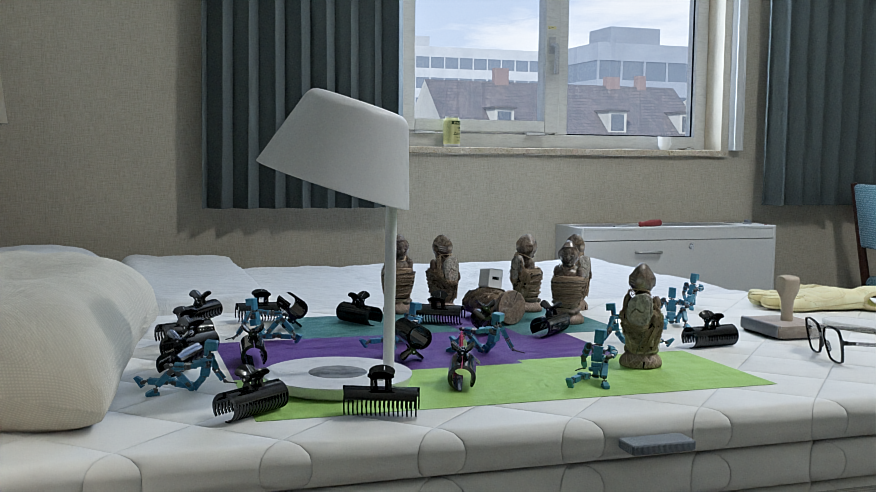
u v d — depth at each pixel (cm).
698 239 395.5
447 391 123.7
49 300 112.8
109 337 113.7
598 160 393.7
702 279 387.1
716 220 413.0
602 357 131.8
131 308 135.0
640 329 136.9
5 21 322.7
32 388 101.0
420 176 371.3
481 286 179.2
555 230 390.5
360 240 366.1
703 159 408.6
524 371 135.6
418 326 138.0
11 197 327.8
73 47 329.8
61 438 101.9
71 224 334.4
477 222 379.9
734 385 128.7
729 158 412.4
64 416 101.7
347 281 280.6
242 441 101.6
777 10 399.6
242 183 337.3
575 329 168.9
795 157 405.7
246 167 335.5
